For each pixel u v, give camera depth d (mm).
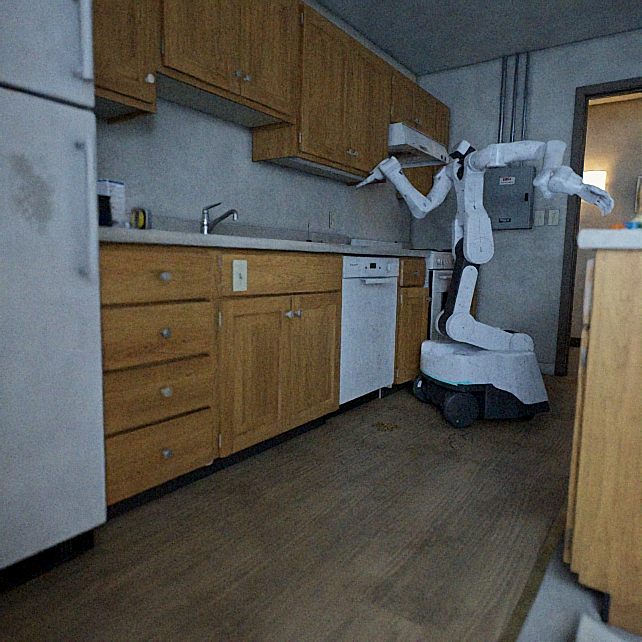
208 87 2040
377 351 2782
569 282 3687
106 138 2017
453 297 2663
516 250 3892
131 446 1503
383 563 1373
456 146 2590
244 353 1876
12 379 1104
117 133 2054
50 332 1164
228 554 1400
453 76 4073
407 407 2867
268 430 2028
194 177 2397
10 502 1122
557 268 3731
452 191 4152
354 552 1422
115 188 1574
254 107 2266
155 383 1555
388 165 2770
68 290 1191
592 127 4924
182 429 1659
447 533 1533
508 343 2670
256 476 1908
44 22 1099
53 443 1191
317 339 2263
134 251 1480
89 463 1272
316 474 1938
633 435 1098
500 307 3997
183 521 1570
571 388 3399
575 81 3567
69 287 1192
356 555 1408
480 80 3951
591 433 1146
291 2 2384
